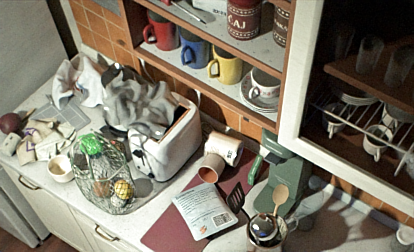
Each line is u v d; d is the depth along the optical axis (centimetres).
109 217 181.7
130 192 177.1
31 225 252.9
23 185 198.0
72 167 166.6
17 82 198.9
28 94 206.6
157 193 186.4
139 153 174.0
